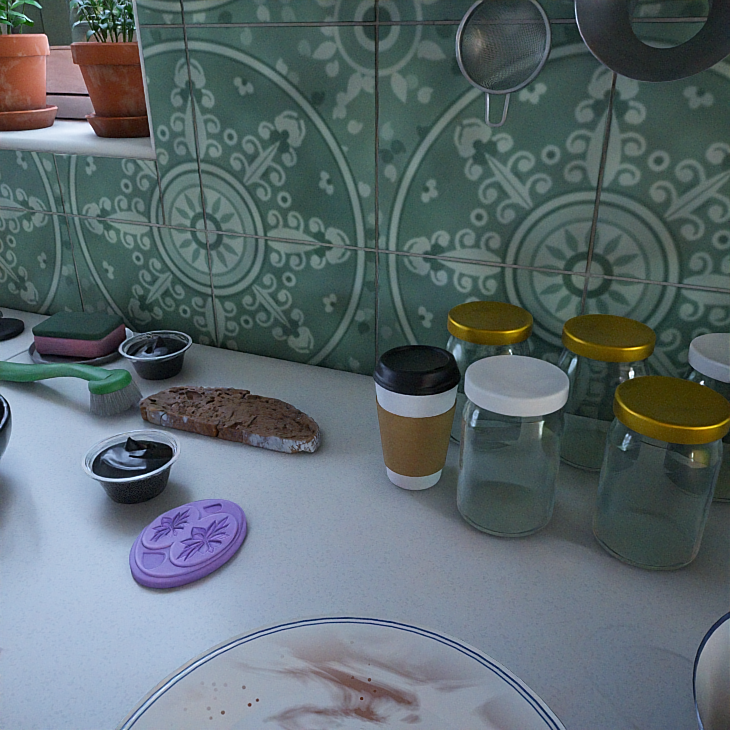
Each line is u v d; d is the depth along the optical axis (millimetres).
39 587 460
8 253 891
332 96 636
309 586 459
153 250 794
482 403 464
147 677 395
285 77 647
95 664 403
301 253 717
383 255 681
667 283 587
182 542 485
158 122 722
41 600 449
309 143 664
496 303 609
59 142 796
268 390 710
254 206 717
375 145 640
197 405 656
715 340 535
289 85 649
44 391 712
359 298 711
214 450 609
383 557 484
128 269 821
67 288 874
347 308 722
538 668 399
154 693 353
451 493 550
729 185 538
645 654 407
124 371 668
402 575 467
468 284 657
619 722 367
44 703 380
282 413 643
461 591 454
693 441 422
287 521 520
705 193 547
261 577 467
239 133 690
